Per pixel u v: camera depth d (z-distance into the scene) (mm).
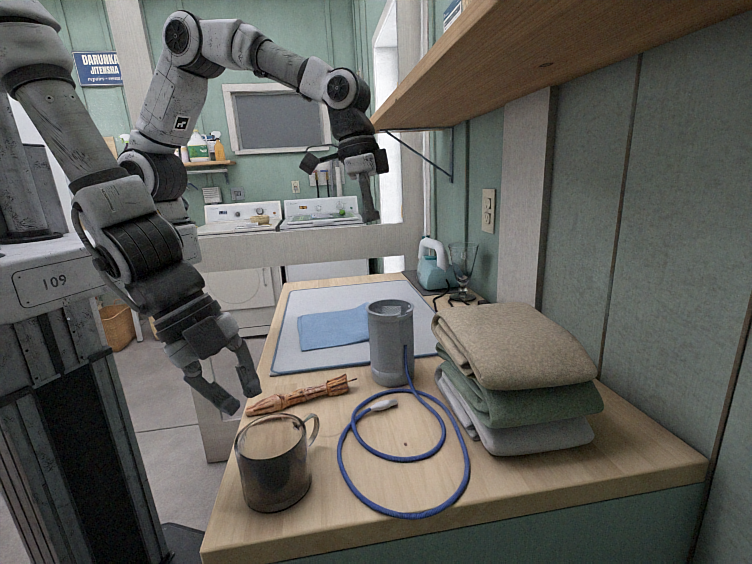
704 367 442
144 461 1731
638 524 452
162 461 1724
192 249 743
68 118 334
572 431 467
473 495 411
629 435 487
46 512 726
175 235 387
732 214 397
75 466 776
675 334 475
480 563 429
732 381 414
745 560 417
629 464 440
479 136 981
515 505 413
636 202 515
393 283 1210
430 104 763
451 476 438
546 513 423
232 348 415
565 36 406
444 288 1109
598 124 570
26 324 689
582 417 481
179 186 771
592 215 601
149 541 958
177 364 372
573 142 629
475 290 1104
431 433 512
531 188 738
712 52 401
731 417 417
